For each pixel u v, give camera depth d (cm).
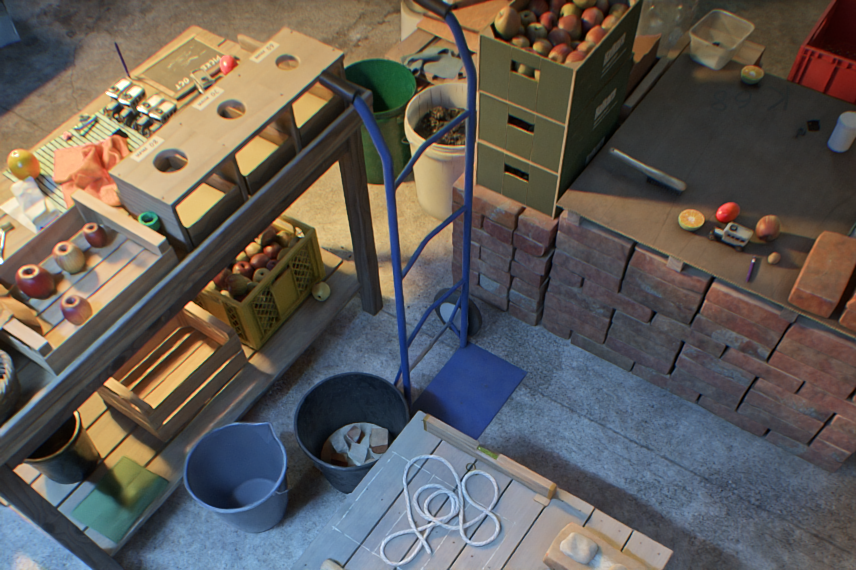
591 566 170.7
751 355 218.7
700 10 347.4
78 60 339.4
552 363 259.4
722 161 220.9
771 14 345.0
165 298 171.3
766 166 219.6
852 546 226.8
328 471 219.1
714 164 220.4
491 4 304.6
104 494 221.8
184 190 164.9
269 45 187.3
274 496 213.3
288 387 257.0
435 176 270.6
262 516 217.6
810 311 194.6
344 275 259.3
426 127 272.6
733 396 237.4
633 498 235.5
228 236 178.2
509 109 205.7
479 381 255.8
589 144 220.6
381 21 348.2
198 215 180.0
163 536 232.7
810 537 228.4
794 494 235.0
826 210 211.3
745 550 226.9
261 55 185.6
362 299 265.4
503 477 188.8
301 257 242.1
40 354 153.9
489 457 186.9
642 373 253.5
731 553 226.6
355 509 185.5
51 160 191.6
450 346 263.6
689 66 240.7
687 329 225.4
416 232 288.3
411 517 183.3
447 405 251.6
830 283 191.1
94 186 185.6
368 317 270.1
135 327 167.8
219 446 222.7
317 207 295.3
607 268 225.1
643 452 242.9
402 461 191.4
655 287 219.6
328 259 262.8
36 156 192.5
